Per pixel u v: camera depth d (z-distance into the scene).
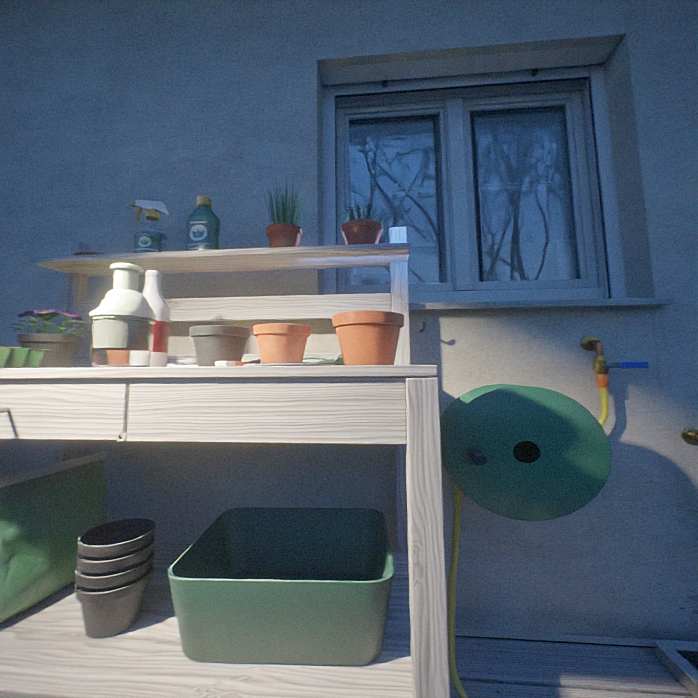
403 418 0.519
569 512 0.794
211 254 0.938
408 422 0.506
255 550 0.830
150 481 1.090
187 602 0.561
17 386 0.581
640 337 1.006
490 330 1.046
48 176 1.241
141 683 0.529
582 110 1.284
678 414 0.975
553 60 1.202
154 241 1.010
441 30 1.165
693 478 0.955
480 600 0.970
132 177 1.210
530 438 0.818
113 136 1.235
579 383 1.007
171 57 1.248
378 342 0.614
